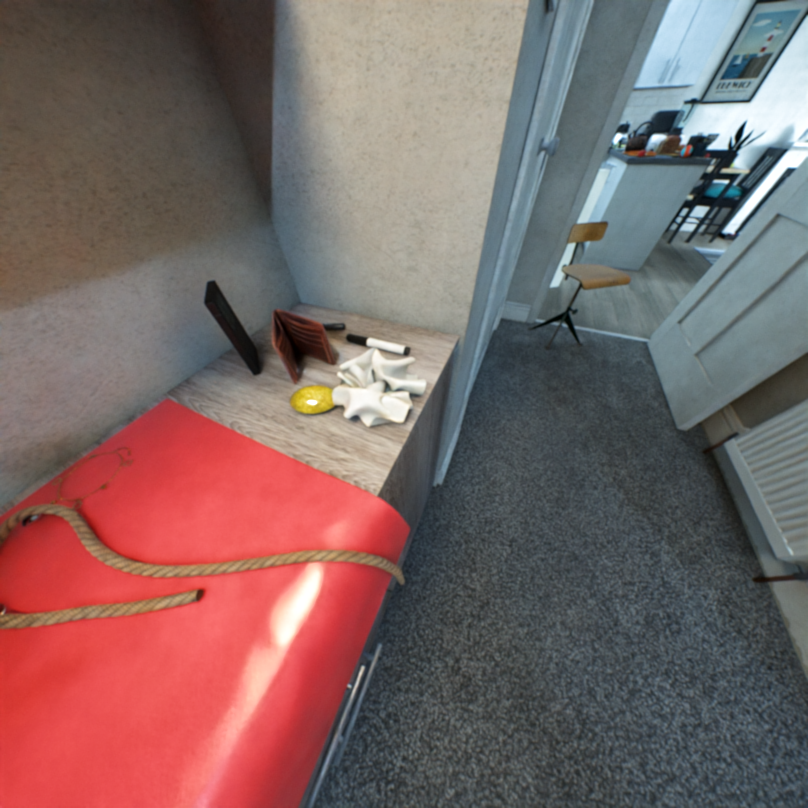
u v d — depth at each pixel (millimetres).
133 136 299
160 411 373
